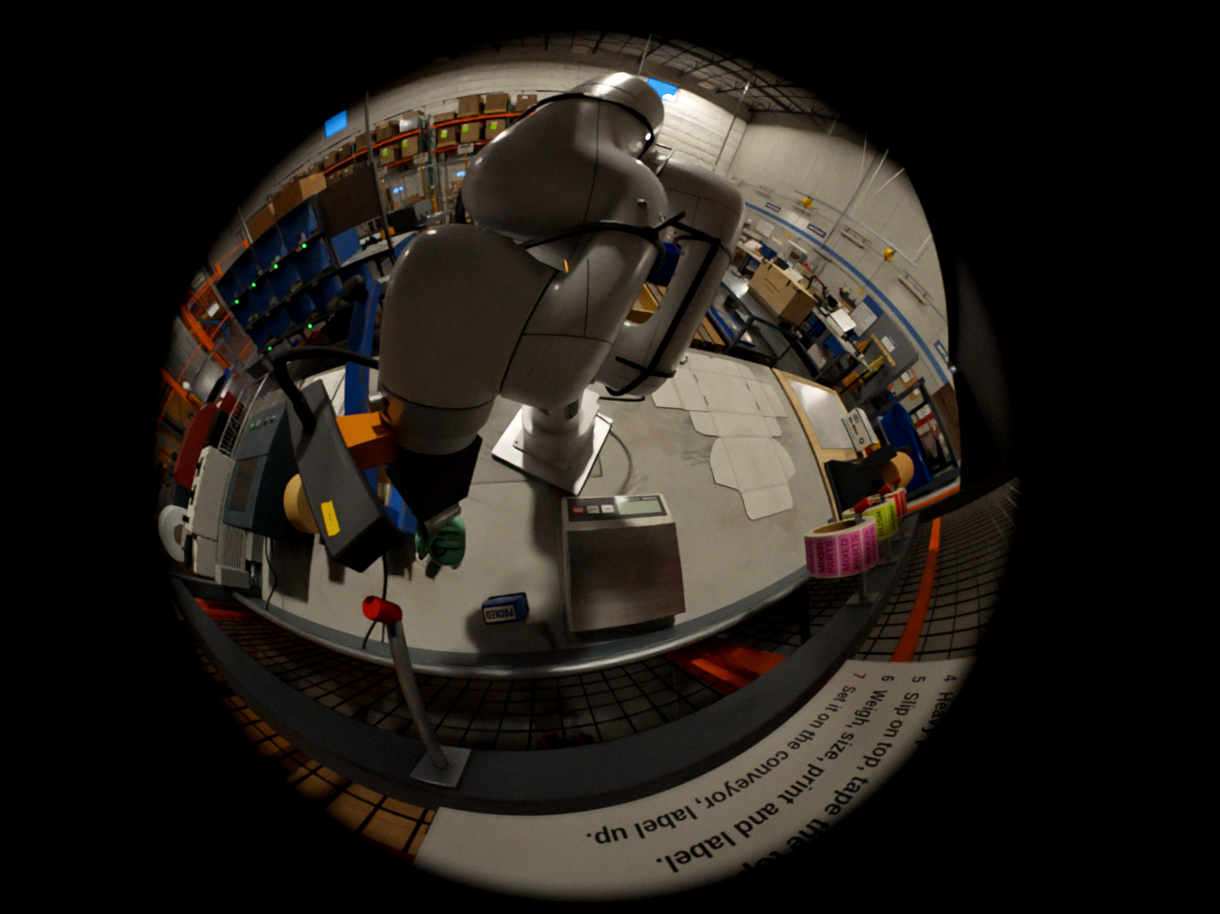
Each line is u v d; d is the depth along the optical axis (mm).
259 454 178
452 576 352
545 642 334
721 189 96
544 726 787
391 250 895
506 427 479
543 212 75
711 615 366
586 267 80
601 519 397
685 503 473
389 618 74
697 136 3632
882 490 183
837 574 149
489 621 265
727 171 5300
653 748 78
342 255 762
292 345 1180
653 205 70
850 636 94
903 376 2632
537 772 62
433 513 158
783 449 593
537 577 378
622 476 476
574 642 341
